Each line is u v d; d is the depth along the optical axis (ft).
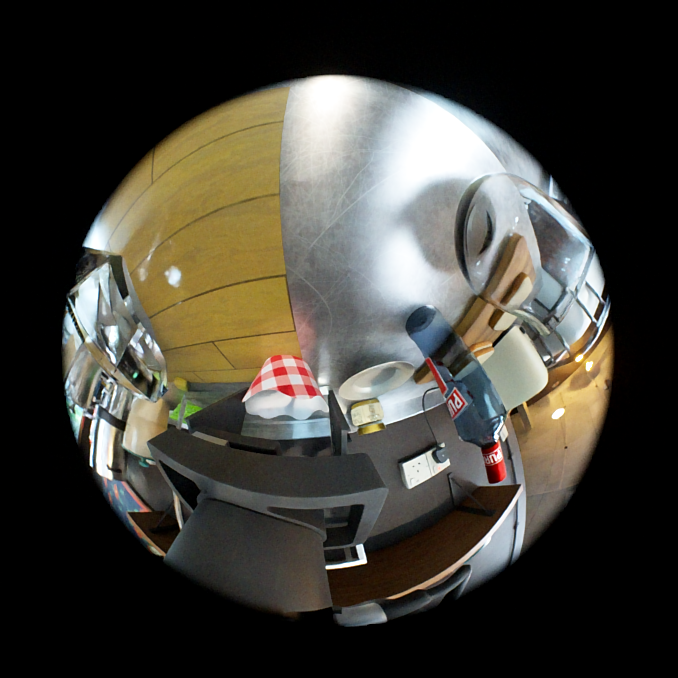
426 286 0.288
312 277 0.242
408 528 0.459
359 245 0.203
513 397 0.466
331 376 0.573
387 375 0.658
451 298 0.325
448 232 0.168
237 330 0.293
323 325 0.347
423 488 0.754
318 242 0.189
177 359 0.301
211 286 0.187
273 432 1.076
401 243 0.201
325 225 0.167
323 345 0.409
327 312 0.317
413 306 0.339
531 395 0.301
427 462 0.871
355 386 0.678
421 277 0.266
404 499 0.707
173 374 0.357
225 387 0.520
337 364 0.506
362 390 0.719
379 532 0.479
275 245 0.174
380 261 0.232
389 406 1.333
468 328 0.392
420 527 0.433
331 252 0.208
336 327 0.360
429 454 0.921
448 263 0.232
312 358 0.450
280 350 0.384
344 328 0.368
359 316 0.343
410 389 1.036
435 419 1.258
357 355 0.481
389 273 0.255
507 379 0.545
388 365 0.501
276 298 0.256
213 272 0.169
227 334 0.293
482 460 0.774
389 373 0.643
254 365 0.418
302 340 0.376
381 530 0.494
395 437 1.155
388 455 1.035
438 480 0.778
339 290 0.276
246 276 0.201
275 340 0.349
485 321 0.370
